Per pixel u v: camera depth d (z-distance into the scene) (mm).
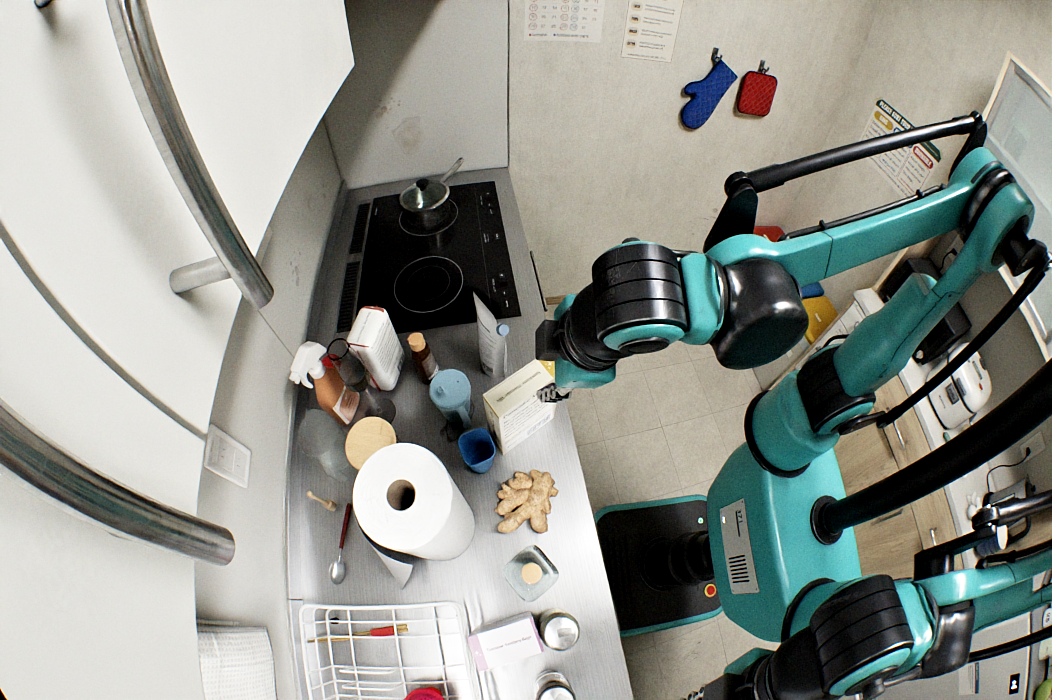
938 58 609
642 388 1828
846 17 869
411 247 1101
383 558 455
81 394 54
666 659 1132
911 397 343
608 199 1588
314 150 972
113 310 71
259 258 664
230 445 488
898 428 898
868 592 134
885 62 890
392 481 467
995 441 181
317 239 1002
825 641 137
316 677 476
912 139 192
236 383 546
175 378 103
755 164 1522
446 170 1326
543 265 1848
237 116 146
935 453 280
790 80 1156
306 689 440
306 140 246
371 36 869
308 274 926
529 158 1361
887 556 864
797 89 1190
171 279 103
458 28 919
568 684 456
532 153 1345
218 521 412
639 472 1593
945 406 733
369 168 1237
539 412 731
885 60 885
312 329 899
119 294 74
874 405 1018
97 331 63
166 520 54
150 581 63
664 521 1249
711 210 1733
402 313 963
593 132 1312
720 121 1322
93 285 61
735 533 601
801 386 490
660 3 920
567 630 492
